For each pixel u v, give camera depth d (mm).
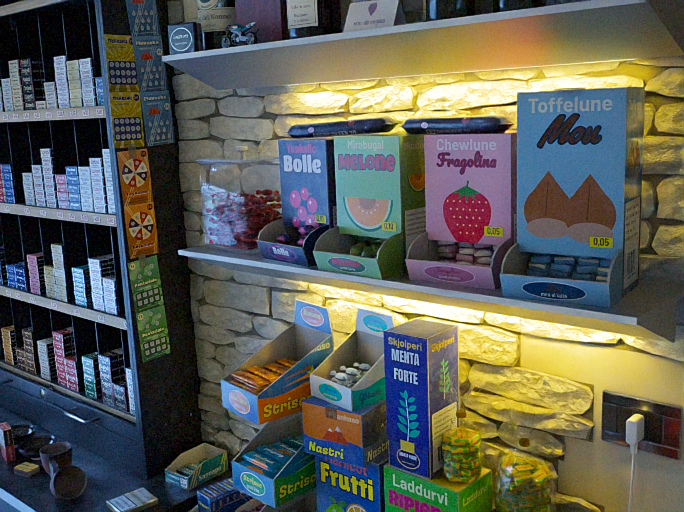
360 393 1345
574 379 1241
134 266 1762
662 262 1102
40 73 2010
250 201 1507
